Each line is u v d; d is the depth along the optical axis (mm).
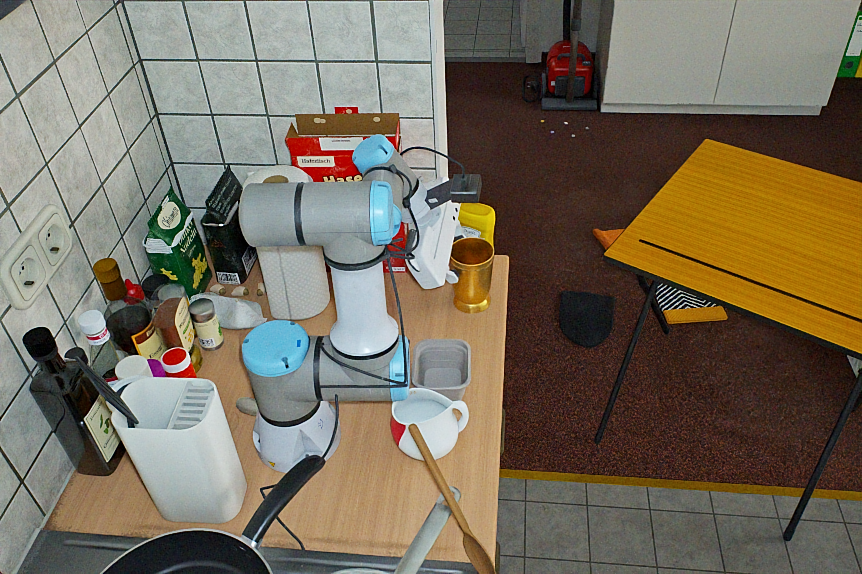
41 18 1012
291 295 1303
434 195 1183
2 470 968
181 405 937
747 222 1768
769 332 2517
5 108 949
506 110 3712
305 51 1234
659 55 3396
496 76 3989
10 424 980
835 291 1581
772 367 2402
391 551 1004
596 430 2246
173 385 977
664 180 3206
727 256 1679
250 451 1135
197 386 959
